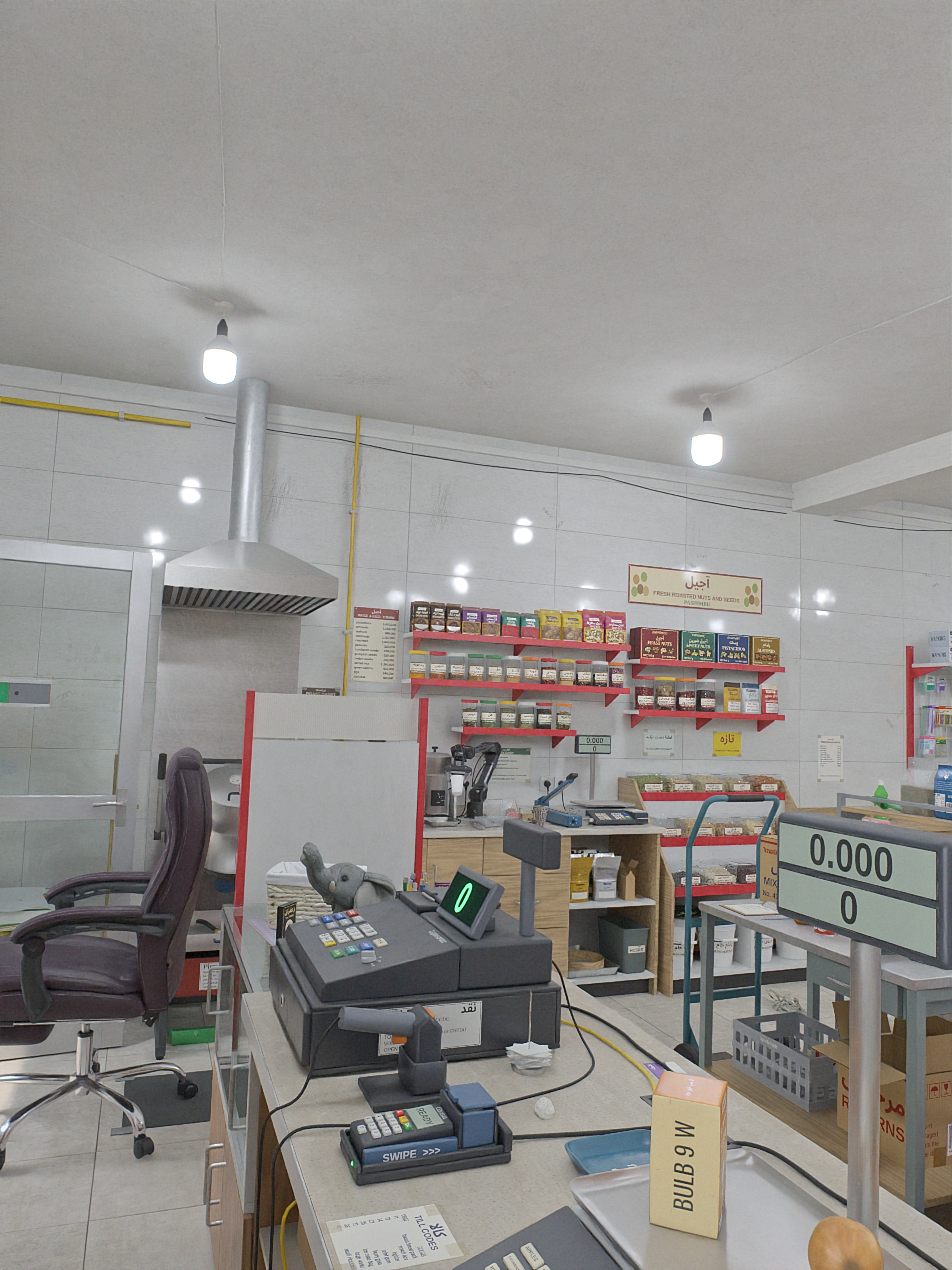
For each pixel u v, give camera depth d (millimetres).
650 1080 1342
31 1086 3227
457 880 1616
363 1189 1016
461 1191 1020
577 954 4774
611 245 2948
